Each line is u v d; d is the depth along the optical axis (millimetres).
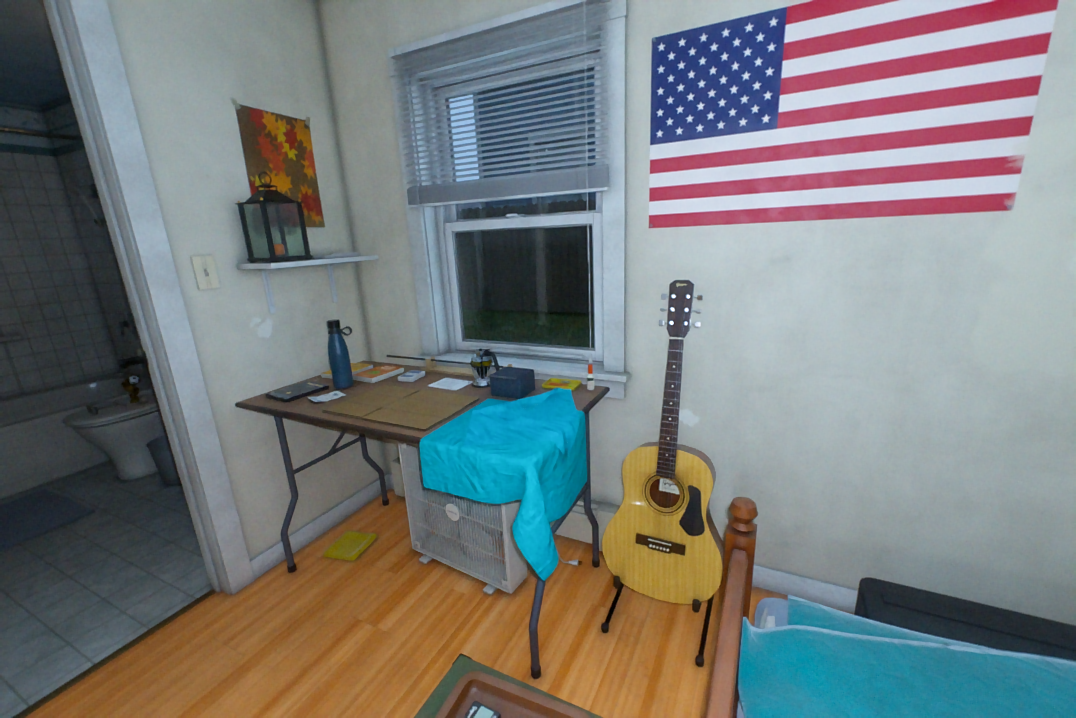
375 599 1712
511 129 1626
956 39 1104
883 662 804
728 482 1641
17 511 2418
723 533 1700
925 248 1231
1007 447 1263
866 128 1220
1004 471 1279
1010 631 1234
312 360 2009
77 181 3131
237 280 1703
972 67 1104
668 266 1540
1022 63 1067
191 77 1521
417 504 1944
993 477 1294
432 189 1815
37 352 3172
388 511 2267
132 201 1397
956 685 761
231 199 1662
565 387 1622
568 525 1934
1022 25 1052
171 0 1456
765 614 946
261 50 1713
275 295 1837
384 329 2204
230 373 1707
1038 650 1181
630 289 1618
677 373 1437
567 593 1696
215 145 1601
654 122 1445
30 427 2637
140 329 1512
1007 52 1073
